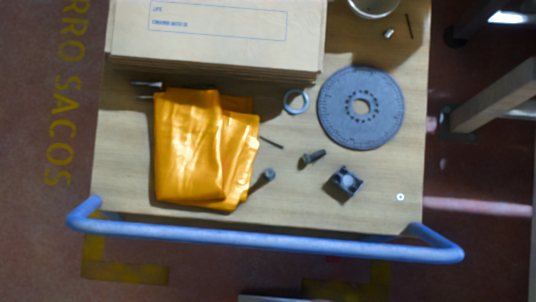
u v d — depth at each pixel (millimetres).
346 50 1640
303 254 2216
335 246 1254
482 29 2309
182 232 1257
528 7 1813
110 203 1594
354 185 1579
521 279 2207
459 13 2316
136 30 1544
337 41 1643
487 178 2247
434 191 2242
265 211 1592
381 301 2197
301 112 1618
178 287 2203
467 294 2201
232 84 1629
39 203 2236
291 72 1571
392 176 1603
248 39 1541
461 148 2259
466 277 2208
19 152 2256
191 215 1591
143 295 2200
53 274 2208
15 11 2315
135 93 1627
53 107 2275
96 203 1511
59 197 2238
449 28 2297
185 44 1540
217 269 2210
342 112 1616
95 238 2221
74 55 2297
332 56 1638
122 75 1632
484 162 2254
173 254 2216
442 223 2229
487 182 2246
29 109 2274
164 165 1580
